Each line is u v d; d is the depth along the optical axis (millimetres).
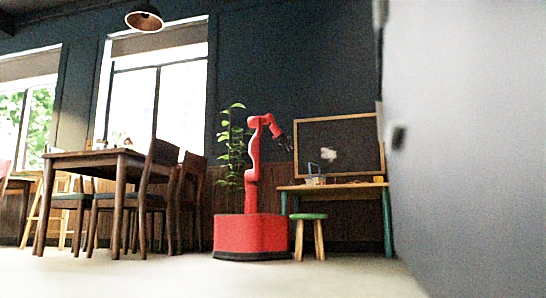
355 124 3230
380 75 1569
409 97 627
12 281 1353
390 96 1137
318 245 2445
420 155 537
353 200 3108
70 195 2632
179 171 3184
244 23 3805
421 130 515
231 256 2323
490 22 203
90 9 4500
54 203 2660
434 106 397
